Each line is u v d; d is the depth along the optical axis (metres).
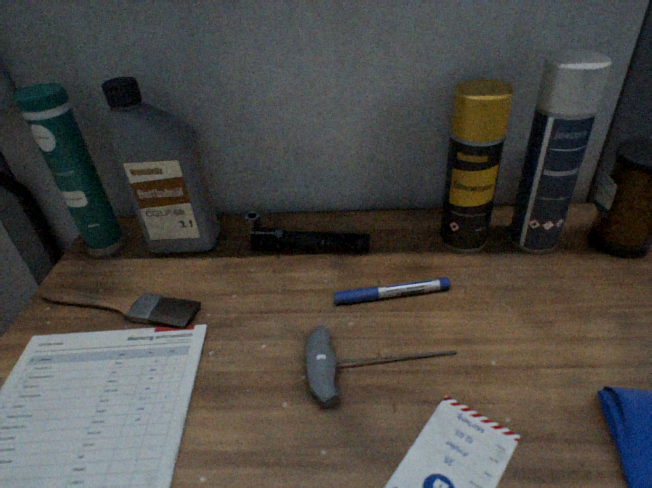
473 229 0.622
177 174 0.602
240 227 0.727
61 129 0.578
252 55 0.611
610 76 0.610
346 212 0.741
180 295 0.613
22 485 0.424
